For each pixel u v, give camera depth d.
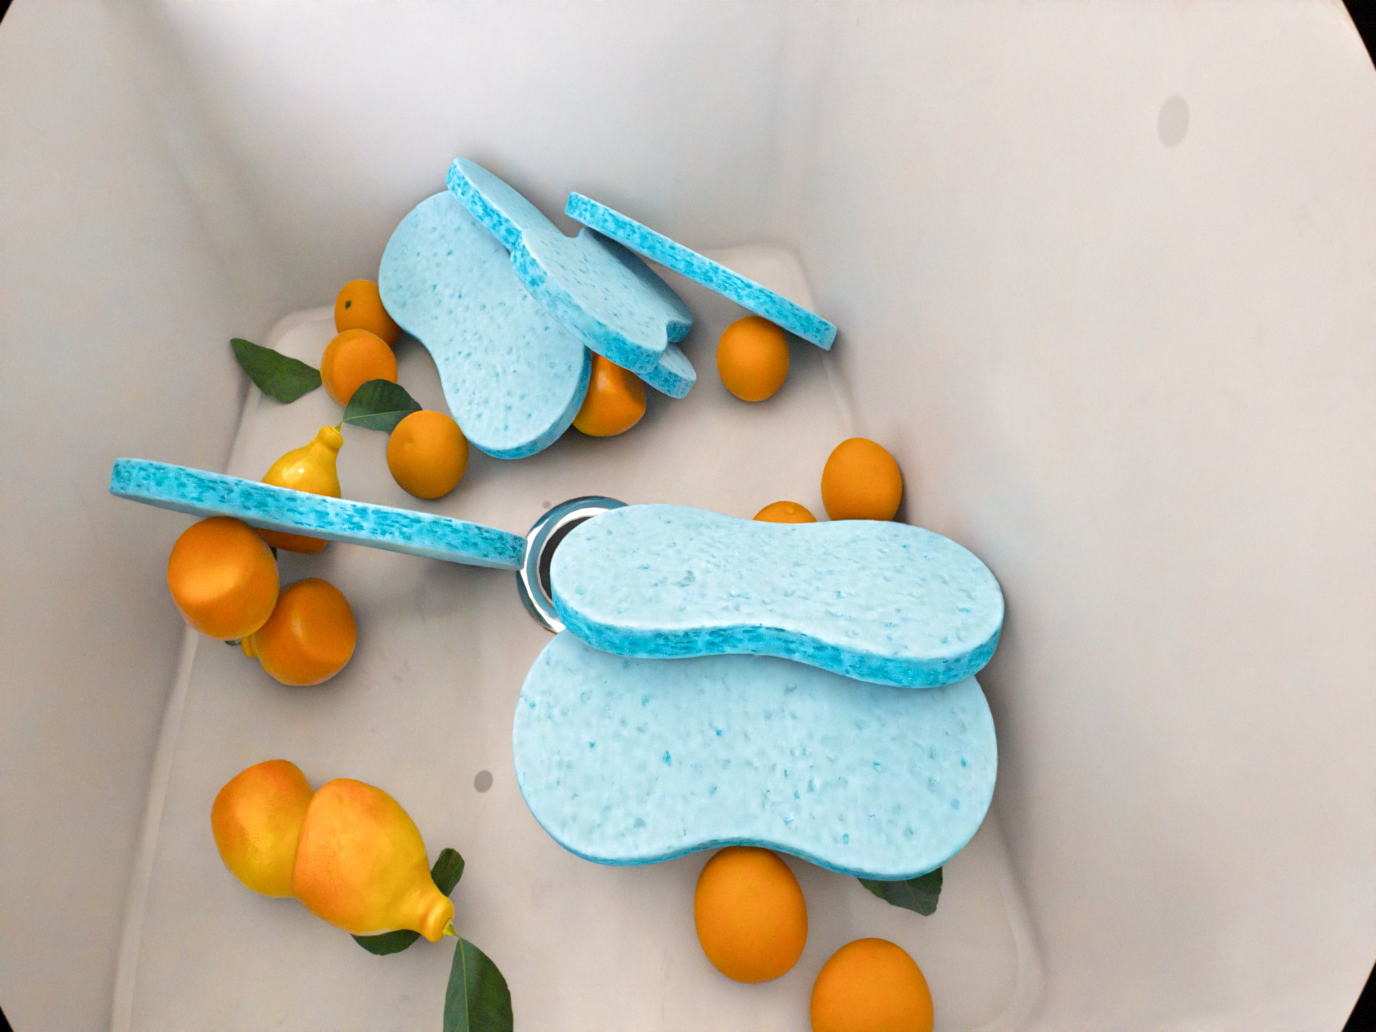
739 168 0.542
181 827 0.343
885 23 0.381
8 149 0.285
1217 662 0.198
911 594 0.311
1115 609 0.244
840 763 0.292
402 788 0.355
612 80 0.484
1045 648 0.289
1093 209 0.237
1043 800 0.296
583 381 0.432
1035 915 0.304
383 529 0.329
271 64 0.435
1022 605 0.304
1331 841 0.157
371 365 0.470
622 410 0.445
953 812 0.279
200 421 0.445
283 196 0.496
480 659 0.394
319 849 0.259
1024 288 0.283
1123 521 0.237
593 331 0.356
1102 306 0.238
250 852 0.293
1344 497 0.153
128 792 0.333
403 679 0.388
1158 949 0.223
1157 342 0.214
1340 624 0.155
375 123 0.475
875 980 0.262
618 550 0.343
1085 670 0.263
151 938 0.312
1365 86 0.127
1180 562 0.212
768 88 0.504
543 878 0.331
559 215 0.545
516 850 0.338
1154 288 0.213
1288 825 0.172
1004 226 0.293
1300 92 0.149
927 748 0.292
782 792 0.288
